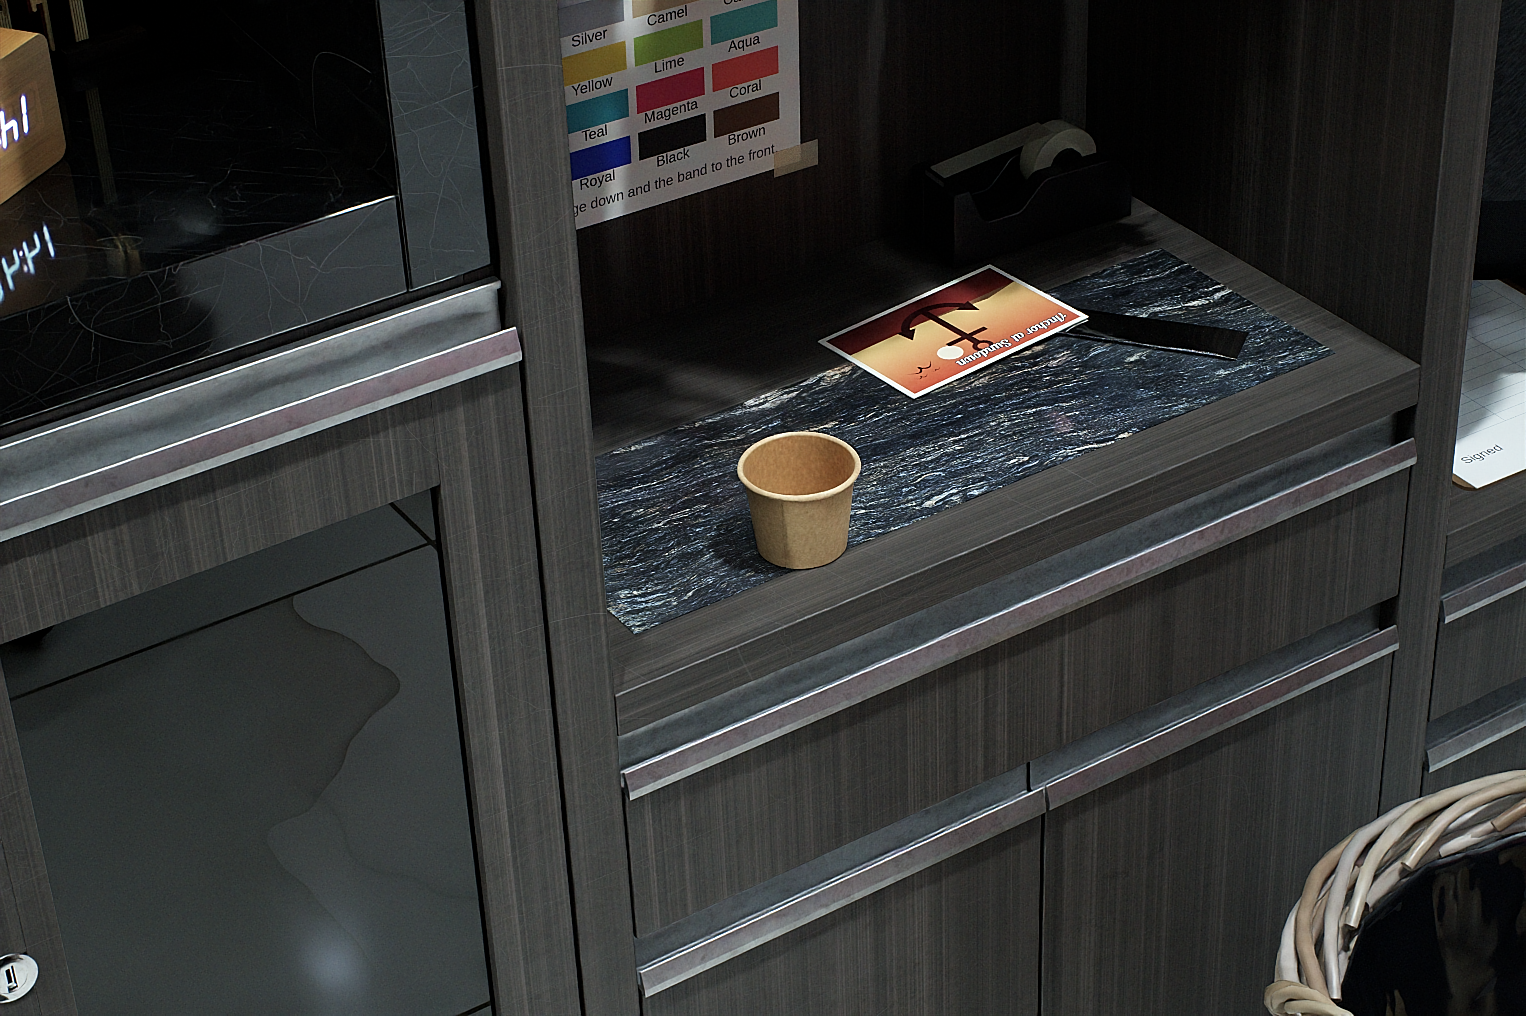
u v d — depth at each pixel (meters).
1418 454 2.026
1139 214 2.174
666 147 2.014
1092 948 2.074
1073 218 2.147
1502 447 2.168
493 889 1.731
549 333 1.572
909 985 1.981
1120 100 2.173
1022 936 2.024
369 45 1.467
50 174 1.532
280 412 1.499
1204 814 2.076
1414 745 2.178
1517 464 2.149
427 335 1.549
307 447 1.519
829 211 2.120
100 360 1.448
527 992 1.785
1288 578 2.009
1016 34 2.142
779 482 1.844
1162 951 2.121
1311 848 2.165
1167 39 2.102
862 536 1.840
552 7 1.482
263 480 1.514
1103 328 2.029
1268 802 2.111
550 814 1.729
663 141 2.010
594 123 1.973
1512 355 2.275
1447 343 1.990
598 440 1.945
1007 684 1.899
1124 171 2.150
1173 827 2.063
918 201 2.132
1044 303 2.059
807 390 1.986
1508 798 2.056
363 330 1.520
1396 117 1.925
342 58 1.503
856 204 2.131
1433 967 2.042
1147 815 2.040
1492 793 2.033
